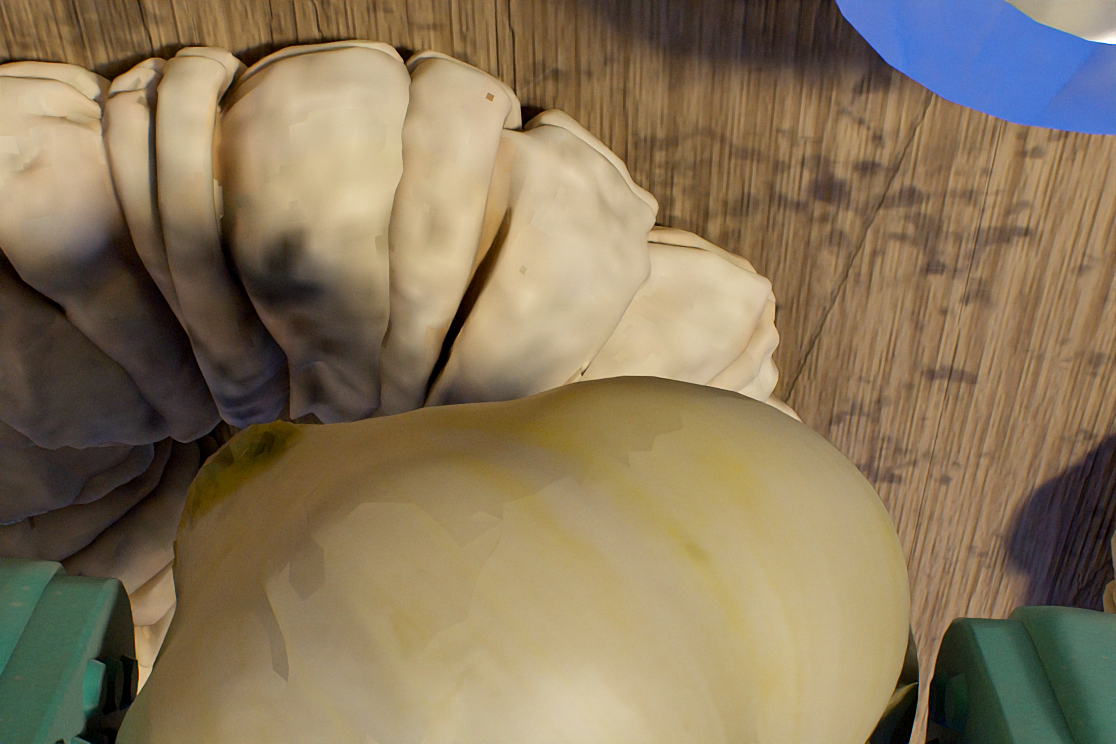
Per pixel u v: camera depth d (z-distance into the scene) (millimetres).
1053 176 203
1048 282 215
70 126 194
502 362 194
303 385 204
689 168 208
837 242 214
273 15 198
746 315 205
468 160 186
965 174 204
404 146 187
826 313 223
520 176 189
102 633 115
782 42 194
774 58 195
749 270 210
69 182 194
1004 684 111
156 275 199
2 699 105
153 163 193
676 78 199
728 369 208
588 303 193
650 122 203
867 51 193
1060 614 117
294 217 187
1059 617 117
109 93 197
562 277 191
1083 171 202
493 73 201
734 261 209
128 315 200
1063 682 110
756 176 208
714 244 216
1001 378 228
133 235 197
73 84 199
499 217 191
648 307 200
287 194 187
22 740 102
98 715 115
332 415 207
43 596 115
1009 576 257
